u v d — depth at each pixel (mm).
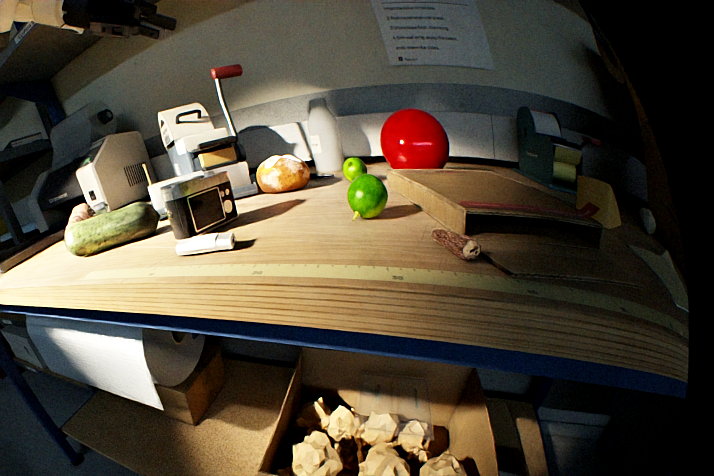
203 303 233
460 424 436
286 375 975
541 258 72
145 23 283
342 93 476
